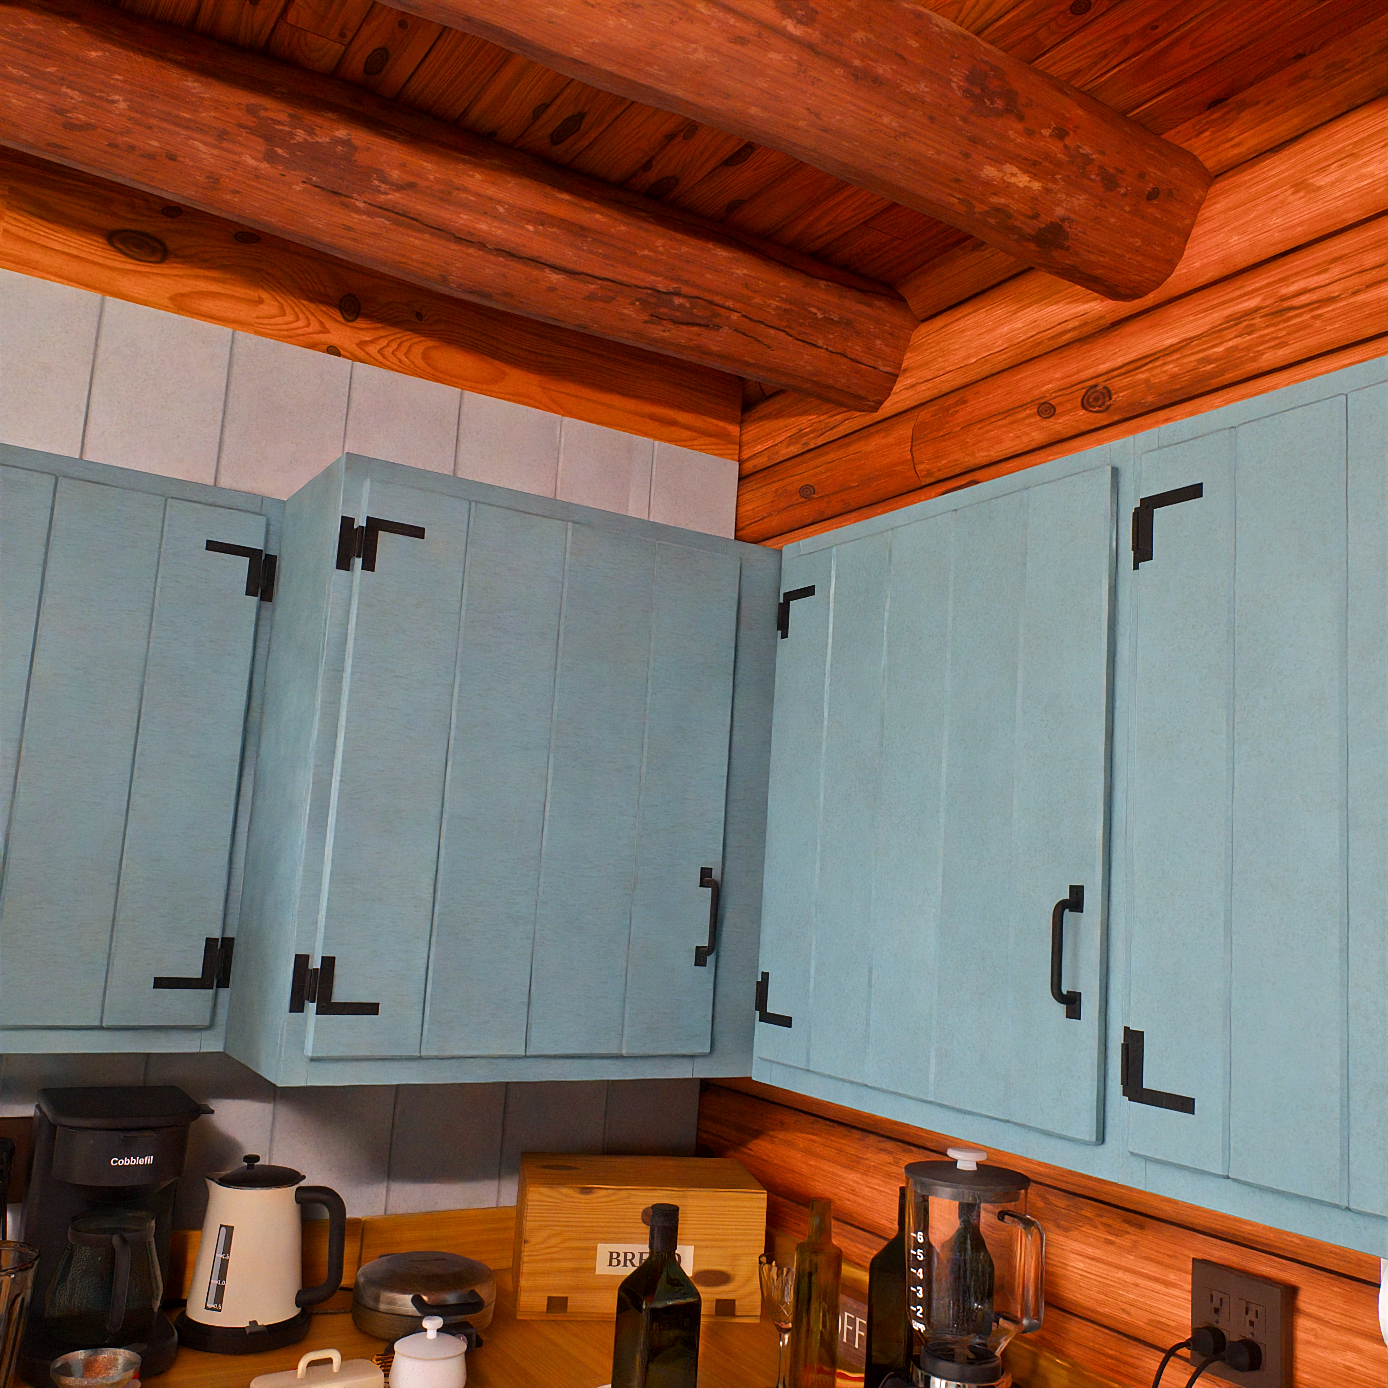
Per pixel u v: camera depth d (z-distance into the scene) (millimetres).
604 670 1795
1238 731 1235
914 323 2303
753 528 2659
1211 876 1240
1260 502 1247
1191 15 1602
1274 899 1182
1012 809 1469
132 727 1747
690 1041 1817
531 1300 2014
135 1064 2018
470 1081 1670
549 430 2478
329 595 1632
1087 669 1402
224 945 1803
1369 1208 1074
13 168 2043
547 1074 1726
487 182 1879
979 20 1637
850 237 2197
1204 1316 1532
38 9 1605
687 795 1847
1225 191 1751
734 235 2124
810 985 1741
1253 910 1198
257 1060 1642
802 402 2547
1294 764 1182
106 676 1736
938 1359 1484
